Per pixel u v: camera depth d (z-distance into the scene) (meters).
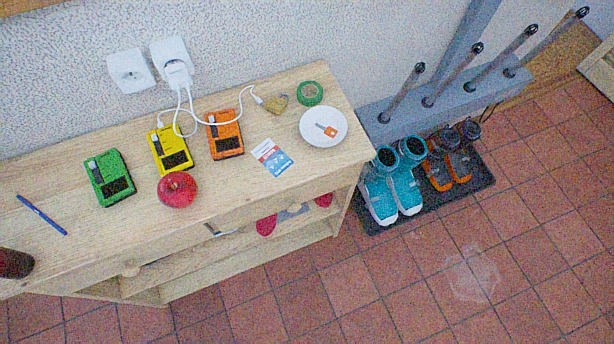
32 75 0.609
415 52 1.022
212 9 0.636
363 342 1.373
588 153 1.734
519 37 0.938
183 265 1.097
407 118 1.155
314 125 0.781
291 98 0.820
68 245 0.672
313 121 0.785
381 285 1.463
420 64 0.836
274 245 1.457
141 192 0.719
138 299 1.170
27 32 0.543
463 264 1.503
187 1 0.603
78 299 1.428
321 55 0.867
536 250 1.531
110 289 1.012
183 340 1.369
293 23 0.741
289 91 0.828
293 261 1.500
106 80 0.679
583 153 1.734
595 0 1.997
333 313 1.417
